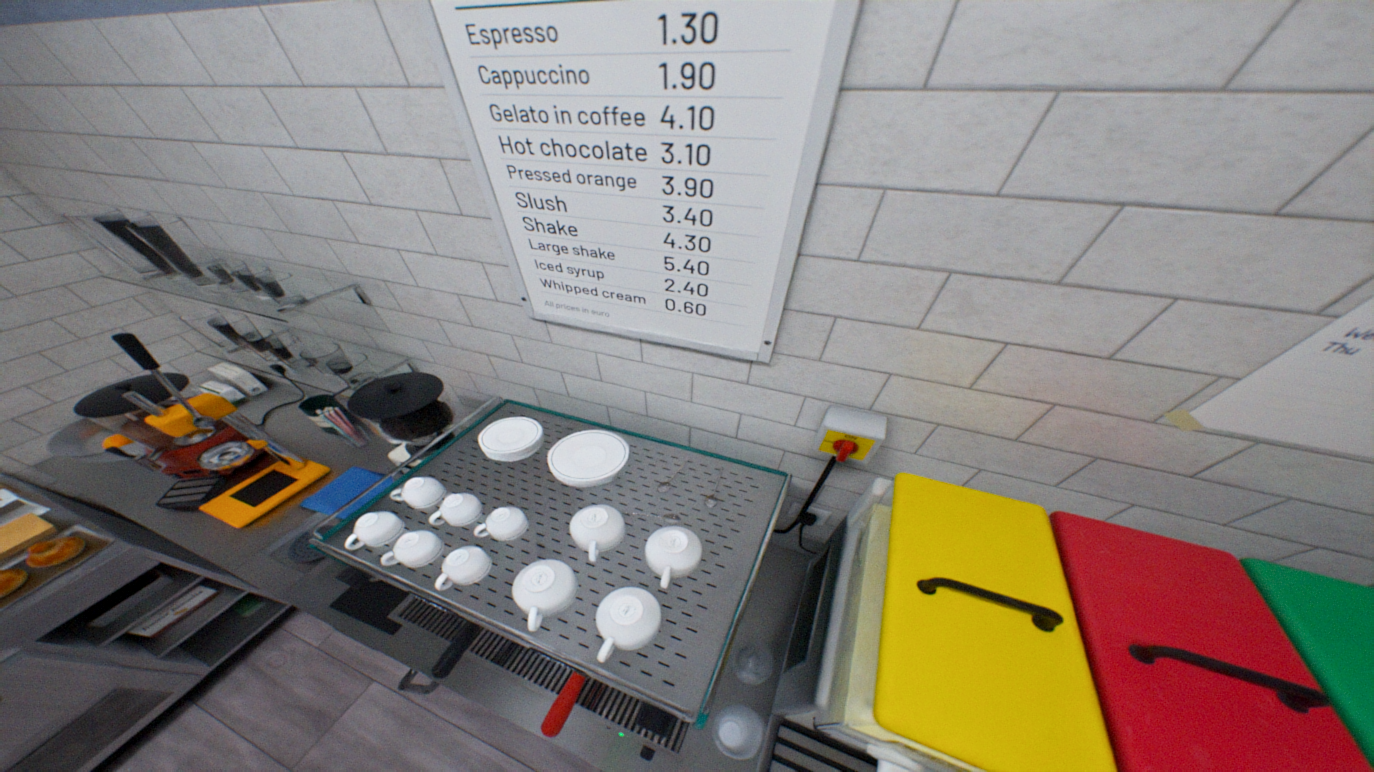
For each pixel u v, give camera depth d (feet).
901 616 1.480
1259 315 1.342
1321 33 0.928
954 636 1.427
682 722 2.459
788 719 2.609
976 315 1.664
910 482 1.976
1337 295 1.240
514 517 2.228
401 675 5.158
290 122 2.189
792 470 2.923
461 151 1.949
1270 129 1.054
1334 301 1.253
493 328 2.933
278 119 2.203
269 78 2.029
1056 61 1.096
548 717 2.162
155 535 5.404
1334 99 0.987
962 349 1.793
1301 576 1.601
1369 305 1.228
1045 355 1.685
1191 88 1.050
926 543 1.715
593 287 2.260
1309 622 1.464
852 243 1.628
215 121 2.383
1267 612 1.493
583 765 4.479
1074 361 1.661
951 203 1.414
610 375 2.853
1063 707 1.265
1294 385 1.448
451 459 2.742
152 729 4.726
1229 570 1.621
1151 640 1.417
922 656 1.377
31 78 2.691
